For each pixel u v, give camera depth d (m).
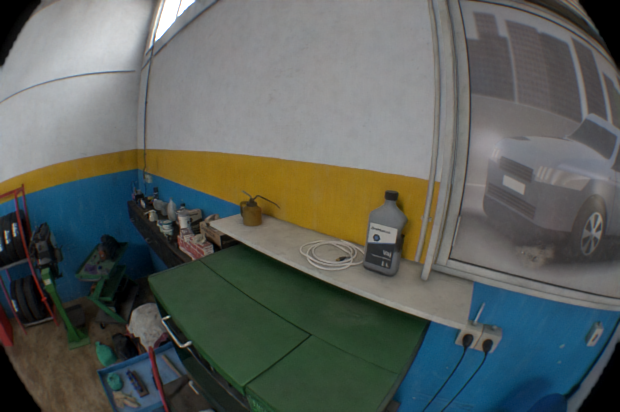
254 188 1.171
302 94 0.895
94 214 2.270
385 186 0.770
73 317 1.670
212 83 1.262
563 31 0.195
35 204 1.429
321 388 0.358
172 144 1.753
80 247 2.110
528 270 0.483
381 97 0.711
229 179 1.292
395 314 0.569
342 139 0.832
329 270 0.695
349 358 0.434
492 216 0.551
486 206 0.560
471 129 0.547
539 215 0.449
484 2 0.373
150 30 2.125
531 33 0.310
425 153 0.666
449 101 0.493
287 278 0.733
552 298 0.406
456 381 0.673
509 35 0.371
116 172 2.461
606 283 0.219
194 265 0.754
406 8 0.561
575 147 0.325
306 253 0.794
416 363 0.789
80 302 1.988
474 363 0.624
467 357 0.644
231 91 1.160
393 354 0.435
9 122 0.701
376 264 0.674
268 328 0.516
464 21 0.450
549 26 0.238
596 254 0.282
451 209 0.623
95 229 2.301
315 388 0.358
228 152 1.256
